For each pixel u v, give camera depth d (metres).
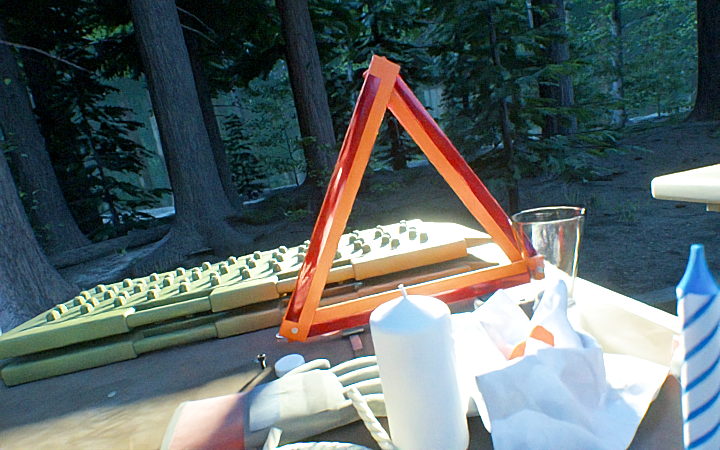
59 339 0.621
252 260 0.787
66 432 0.462
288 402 0.381
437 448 0.304
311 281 0.544
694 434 0.174
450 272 0.685
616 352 0.411
